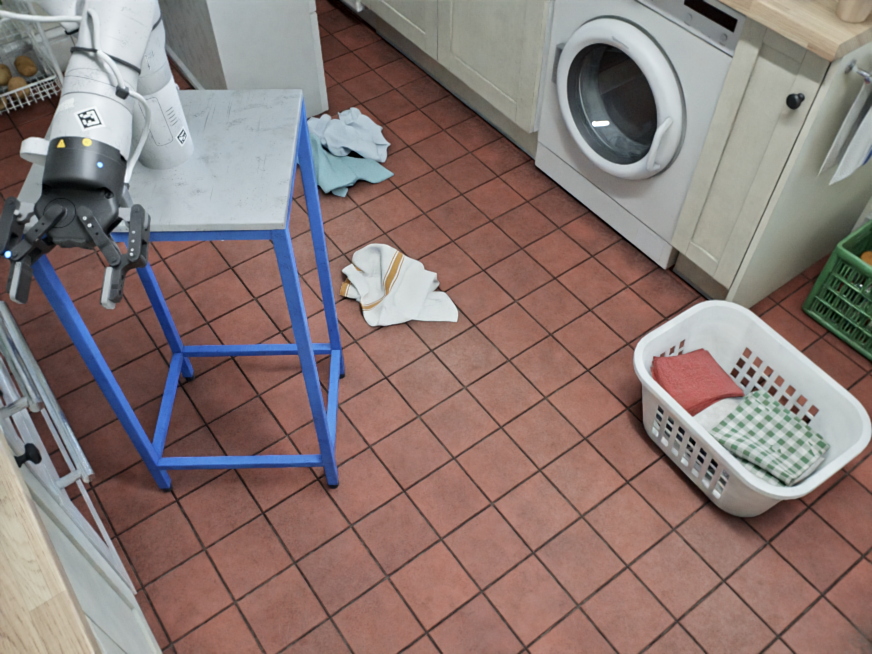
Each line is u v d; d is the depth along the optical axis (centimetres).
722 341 200.1
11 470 93.3
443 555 181.1
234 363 215.0
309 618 172.2
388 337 220.6
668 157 207.1
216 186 126.7
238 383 210.8
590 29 206.2
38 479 123.7
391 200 255.5
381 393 208.9
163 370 213.4
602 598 175.0
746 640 169.4
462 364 214.8
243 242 243.6
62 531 123.1
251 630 170.9
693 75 191.0
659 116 200.2
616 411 205.5
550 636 169.9
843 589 176.3
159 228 121.9
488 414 205.3
